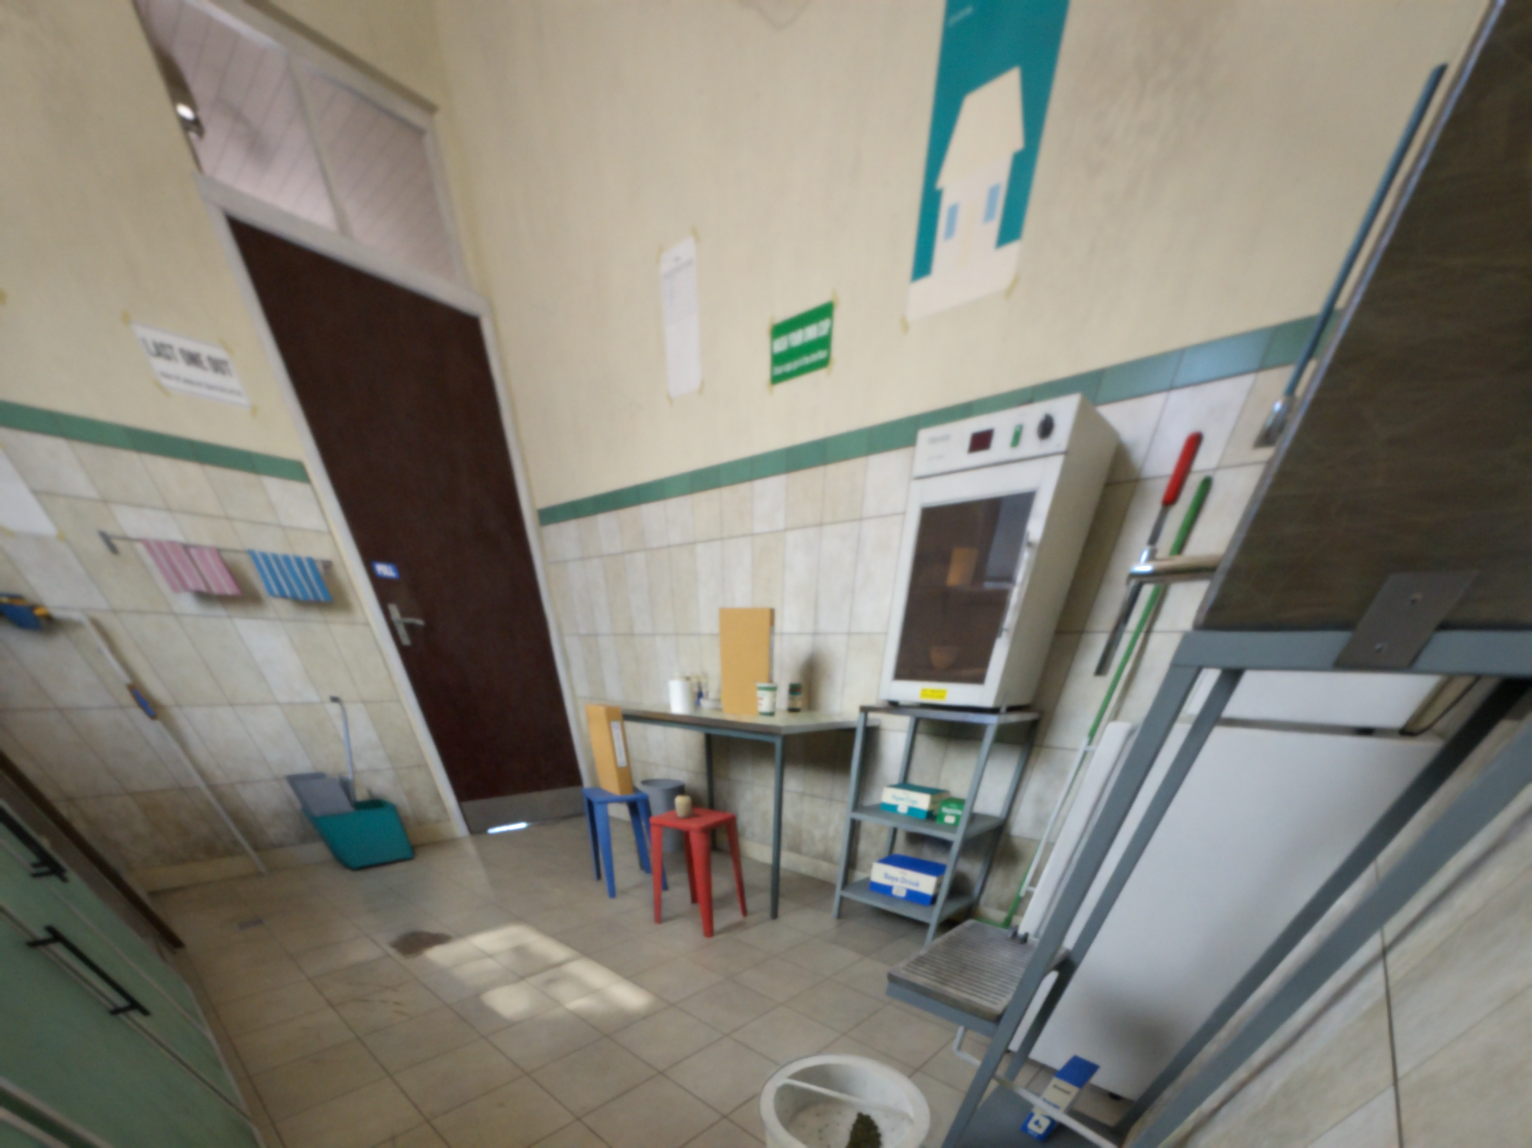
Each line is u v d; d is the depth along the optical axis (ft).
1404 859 1.439
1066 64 3.631
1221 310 3.736
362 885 8.277
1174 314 3.869
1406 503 1.159
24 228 5.046
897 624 5.174
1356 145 3.158
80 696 6.563
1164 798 2.456
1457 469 1.101
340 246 6.281
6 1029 1.784
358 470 7.266
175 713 7.169
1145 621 4.684
